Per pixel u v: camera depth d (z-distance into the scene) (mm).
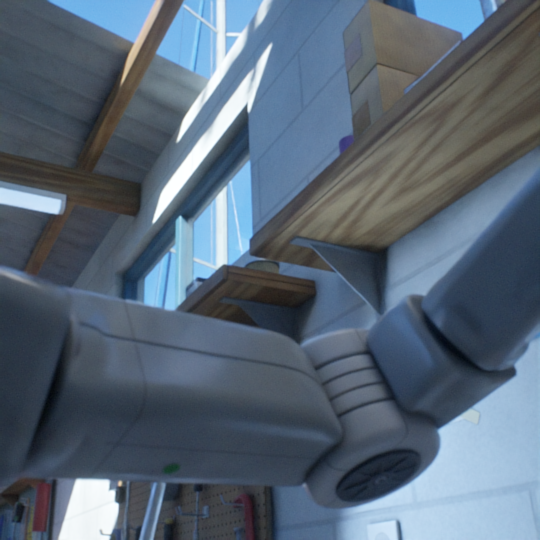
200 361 347
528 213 363
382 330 430
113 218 3562
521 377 989
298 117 1767
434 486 1108
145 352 327
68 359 292
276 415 358
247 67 2142
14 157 2789
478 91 908
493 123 975
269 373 374
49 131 3022
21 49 2596
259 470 387
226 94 2268
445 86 896
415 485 1148
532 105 941
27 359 276
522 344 400
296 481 413
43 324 279
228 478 381
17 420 274
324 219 1214
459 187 1133
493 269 379
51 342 282
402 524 1160
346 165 1069
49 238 3602
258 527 1550
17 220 3672
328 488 419
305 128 1721
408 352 410
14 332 273
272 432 361
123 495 2415
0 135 3083
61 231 3739
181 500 1974
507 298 377
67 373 290
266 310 1574
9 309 273
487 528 997
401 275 1277
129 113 2818
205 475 370
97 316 324
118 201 2948
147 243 2931
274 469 392
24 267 4186
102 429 307
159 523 2099
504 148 1034
